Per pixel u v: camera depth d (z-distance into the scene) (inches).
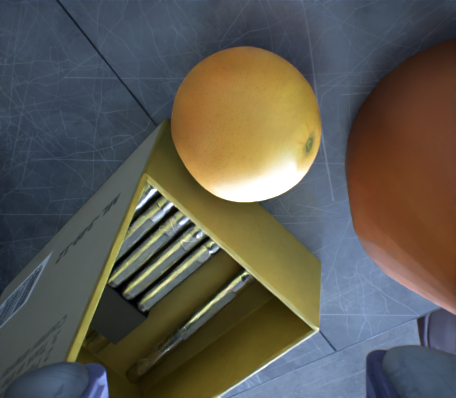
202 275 15.43
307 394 76.25
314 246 14.63
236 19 12.10
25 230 15.65
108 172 14.38
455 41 11.63
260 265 12.93
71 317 9.55
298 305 13.15
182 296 15.88
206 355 16.37
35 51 13.06
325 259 14.78
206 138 10.69
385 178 11.34
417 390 3.15
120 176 13.33
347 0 11.61
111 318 15.92
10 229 15.71
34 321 11.41
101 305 15.73
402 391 3.20
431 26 11.64
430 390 3.14
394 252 11.57
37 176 14.73
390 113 11.34
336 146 13.21
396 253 11.51
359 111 12.64
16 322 12.66
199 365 16.34
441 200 10.42
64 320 9.77
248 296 15.57
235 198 11.34
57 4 12.46
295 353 16.52
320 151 13.32
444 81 10.89
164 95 13.16
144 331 16.73
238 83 10.57
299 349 16.43
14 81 13.50
